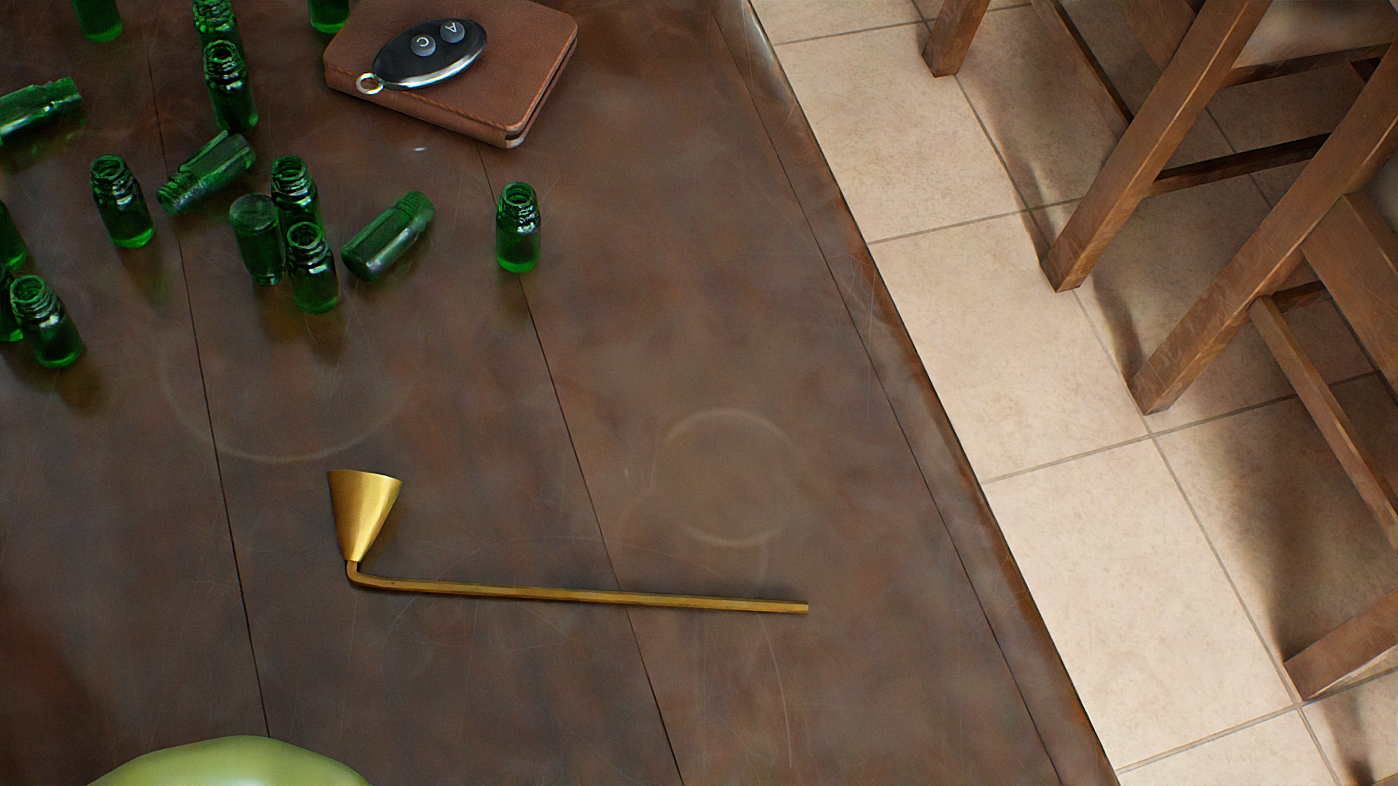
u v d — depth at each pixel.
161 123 0.687
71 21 0.714
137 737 0.530
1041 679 0.595
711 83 0.751
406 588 0.573
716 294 0.678
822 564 0.610
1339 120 1.965
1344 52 1.494
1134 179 1.537
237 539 0.579
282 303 0.642
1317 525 1.599
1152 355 1.608
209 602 0.563
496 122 0.693
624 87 0.741
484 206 0.687
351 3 0.747
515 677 0.564
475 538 0.594
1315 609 1.540
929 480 0.639
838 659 0.587
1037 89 1.911
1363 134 1.239
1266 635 1.515
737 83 0.754
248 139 0.689
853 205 1.757
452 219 0.680
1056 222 1.788
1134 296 1.741
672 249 0.689
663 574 0.597
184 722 0.536
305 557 0.579
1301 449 1.653
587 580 0.591
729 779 0.554
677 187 0.710
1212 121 1.927
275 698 0.546
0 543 0.563
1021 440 1.606
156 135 0.683
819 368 0.664
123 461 0.590
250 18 0.732
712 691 0.572
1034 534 1.543
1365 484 1.345
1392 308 1.261
